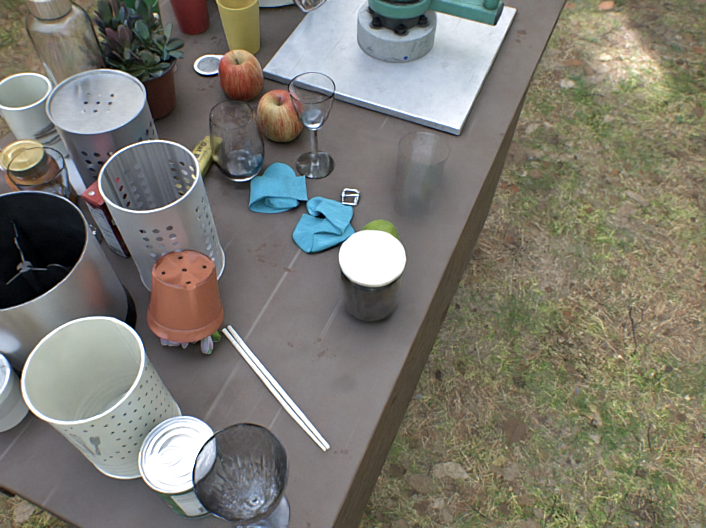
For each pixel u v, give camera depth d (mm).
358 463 704
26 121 889
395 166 972
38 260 767
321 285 842
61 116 772
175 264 725
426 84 1061
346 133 1014
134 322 796
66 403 657
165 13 1197
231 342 787
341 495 683
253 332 799
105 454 622
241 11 1042
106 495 681
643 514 1496
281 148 992
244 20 1058
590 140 2231
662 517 1492
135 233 711
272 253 872
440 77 1072
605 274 1896
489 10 1036
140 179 781
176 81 1083
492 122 1033
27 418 730
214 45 1142
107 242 853
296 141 1002
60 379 637
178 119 1027
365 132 1016
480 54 1110
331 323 808
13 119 885
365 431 725
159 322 726
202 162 944
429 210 921
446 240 889
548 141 2228
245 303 824
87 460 703
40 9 756
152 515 669
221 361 774
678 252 1946
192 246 754
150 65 942
